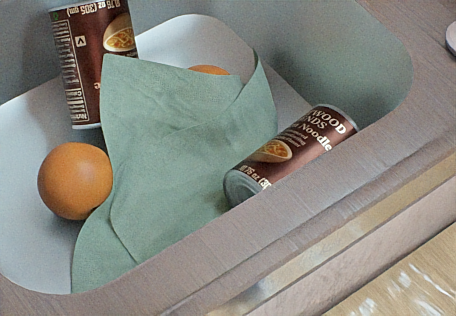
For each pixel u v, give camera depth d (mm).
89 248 888
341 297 818
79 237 884
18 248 891
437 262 826
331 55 933
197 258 706
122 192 911
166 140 938
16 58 961
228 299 684
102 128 892
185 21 1060
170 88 926
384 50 864
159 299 685
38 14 943
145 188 930
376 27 861
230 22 1047
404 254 845
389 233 794
